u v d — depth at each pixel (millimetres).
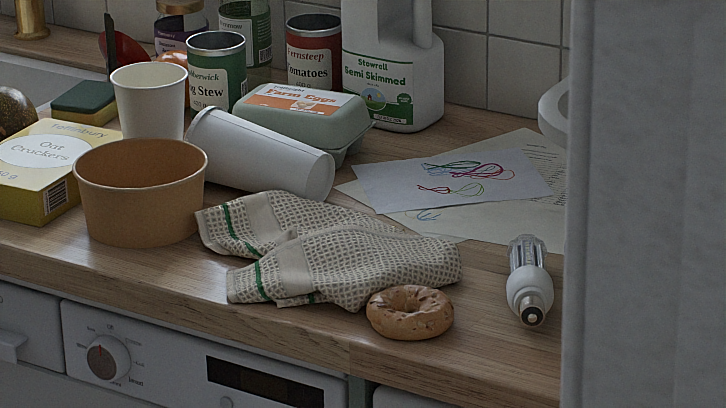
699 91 662
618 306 728
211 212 2036
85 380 2100
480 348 1800
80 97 2362
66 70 2579
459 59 2368
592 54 700
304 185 2078
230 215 2044
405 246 1949
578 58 704
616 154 703
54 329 2096
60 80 2574
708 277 688
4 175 2101
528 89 2330
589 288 732
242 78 2323
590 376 748
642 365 732
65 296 2069
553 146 2261
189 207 2030
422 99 2296
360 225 1963
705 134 667
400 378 1802
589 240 724
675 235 703
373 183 2168
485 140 2285
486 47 2343
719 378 701
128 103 2109
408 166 2213
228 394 1985
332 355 1839
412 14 2342
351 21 2288
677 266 707
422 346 1806
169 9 2466
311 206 2063
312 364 1907
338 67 2382
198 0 2477
